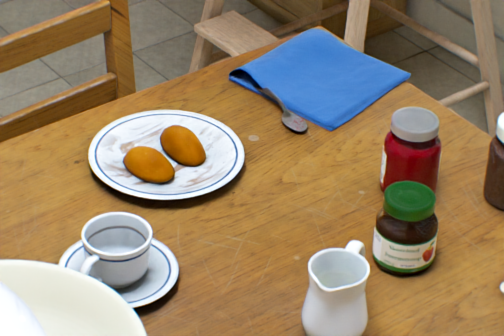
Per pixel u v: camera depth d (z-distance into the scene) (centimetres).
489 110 326.2
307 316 159.7
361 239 178.5
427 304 168.9
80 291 156.7
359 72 209.3
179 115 196.0
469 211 183.8
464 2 358.3
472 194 186.8
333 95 203.9
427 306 168.6
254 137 195.7
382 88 205.8
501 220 182.5
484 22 311.9
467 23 358.2
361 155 193.2
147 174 184.6
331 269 161.4
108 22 223.4
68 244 175.7
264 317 166.1
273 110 201.3
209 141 192.7
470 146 195.8
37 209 181.2
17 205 181.7
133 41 366.3
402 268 171.8
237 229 179.3
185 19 376.4
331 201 184.6
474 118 342.8
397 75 208.9
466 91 317.4
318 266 160.3
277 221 180.9
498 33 352.2
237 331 164.0
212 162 189.3
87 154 191.2
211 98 203.3
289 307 167.7
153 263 171.5
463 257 176.2
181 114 196.2
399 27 376.7
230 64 210.8
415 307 168.4
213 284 170.6
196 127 194.6
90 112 199.4
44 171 187.8
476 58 323.1
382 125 199.2
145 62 358.5
